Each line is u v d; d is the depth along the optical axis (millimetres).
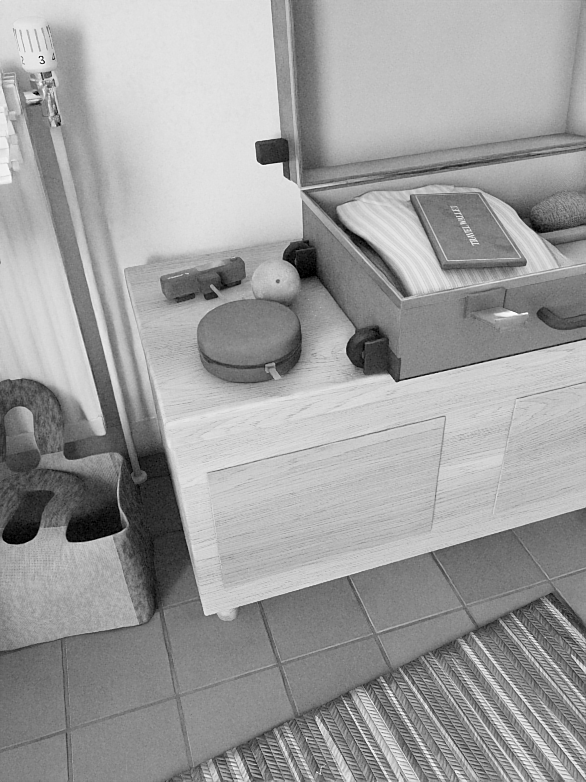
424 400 911
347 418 887
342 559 1055
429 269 851
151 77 1013
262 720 964
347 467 935
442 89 1117
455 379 889
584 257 1061
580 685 981
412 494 1011
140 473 1355
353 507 987
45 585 977
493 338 835
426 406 918
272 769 904
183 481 863
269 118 1100
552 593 1106
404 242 901
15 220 981
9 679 1028
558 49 1143
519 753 909
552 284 814
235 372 829
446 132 1153
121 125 1039
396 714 957
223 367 831
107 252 1146
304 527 980
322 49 1033
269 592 1047
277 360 829
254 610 1109
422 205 964
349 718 955
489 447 1008
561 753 906
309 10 1003
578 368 967
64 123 1013
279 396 822
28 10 920
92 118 1021
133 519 1088
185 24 987
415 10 1046
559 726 935
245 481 892
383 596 1121
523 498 1103
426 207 958
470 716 951
